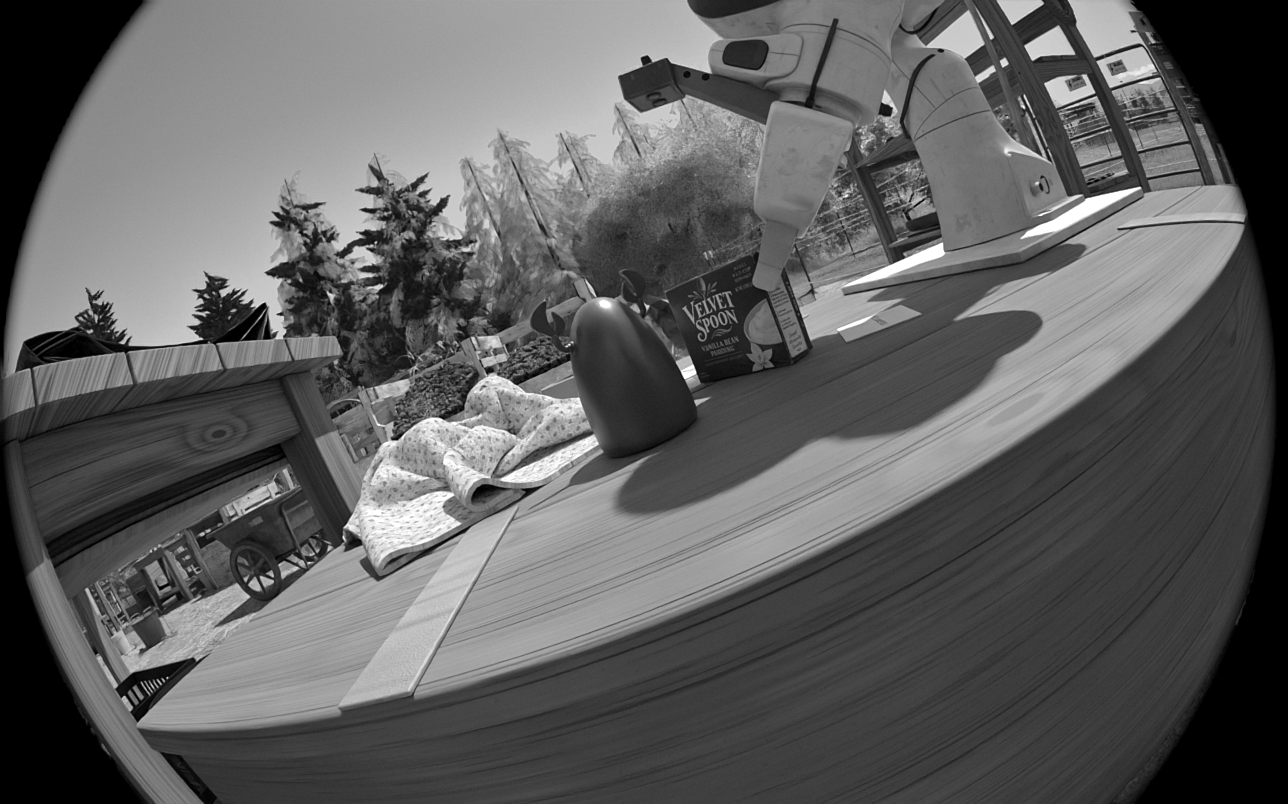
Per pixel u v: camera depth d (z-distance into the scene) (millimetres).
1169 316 122
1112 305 164
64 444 246
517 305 18157
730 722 147
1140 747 185
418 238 17981
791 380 314
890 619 142
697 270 15157
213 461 465
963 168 447
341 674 158
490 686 128
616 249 15305
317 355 673
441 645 157
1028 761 163
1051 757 165
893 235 2087
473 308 17788
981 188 441
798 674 144
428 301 18104
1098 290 190
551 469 349
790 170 252
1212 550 153
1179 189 294
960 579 141
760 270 331
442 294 17582
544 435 404
